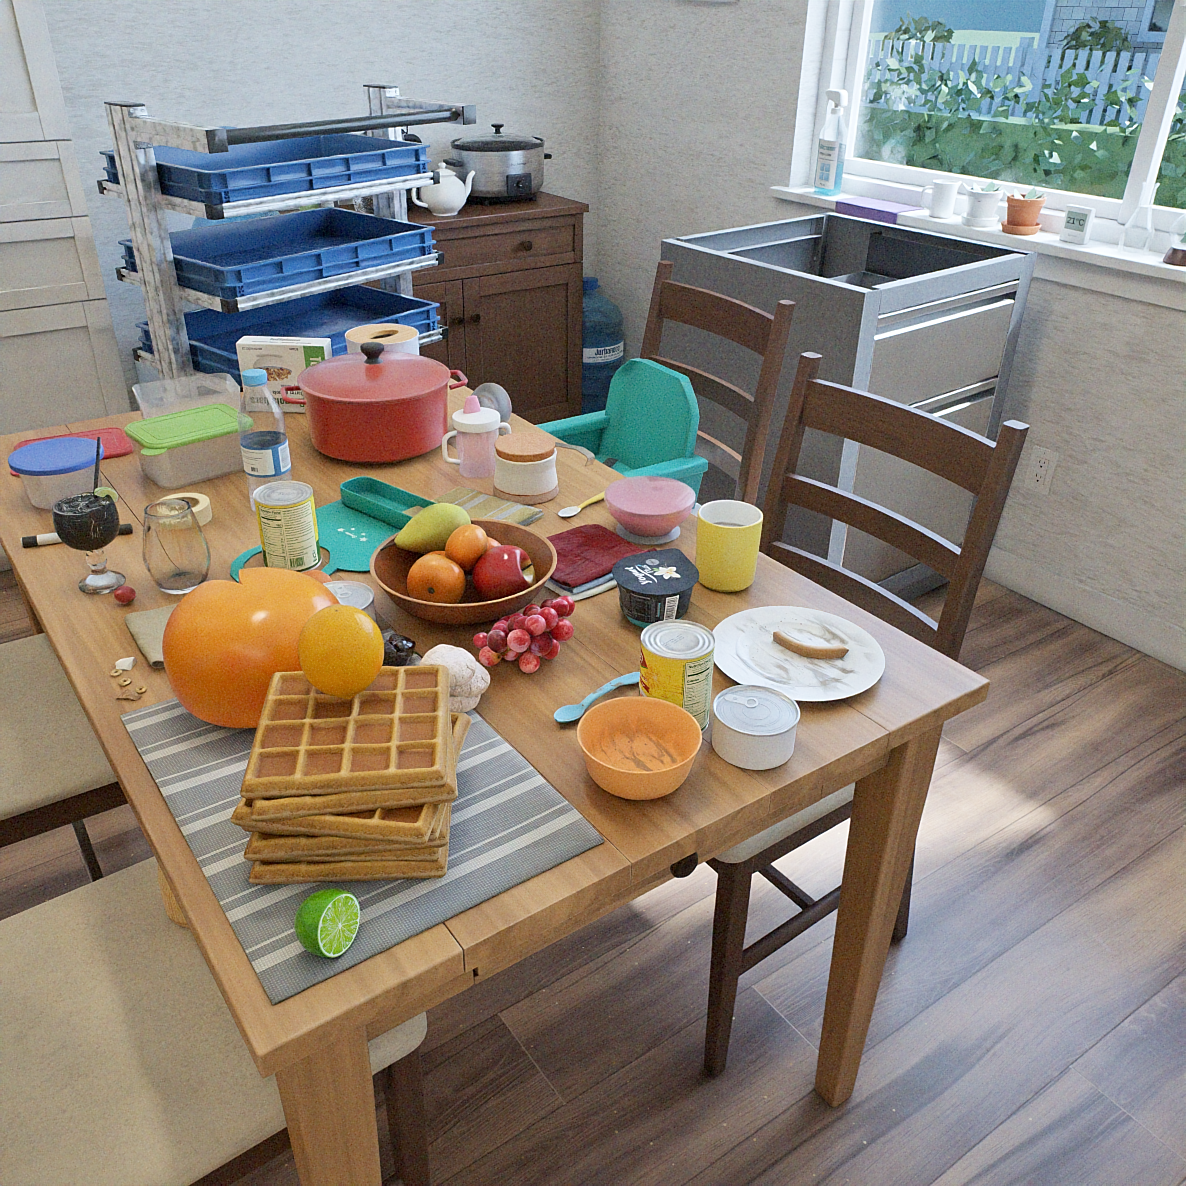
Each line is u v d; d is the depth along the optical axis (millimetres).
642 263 3848
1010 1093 1591
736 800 1020
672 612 1269
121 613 1305
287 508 1348
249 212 2155
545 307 3576
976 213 2678
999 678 2538
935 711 1157
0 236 2530
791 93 3081
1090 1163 1501
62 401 2763
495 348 3528
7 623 2695
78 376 2761
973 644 2668
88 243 2641
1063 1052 1653
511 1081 1593
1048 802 2155
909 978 1768
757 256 2752
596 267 4084
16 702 1603
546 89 3664
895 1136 1528
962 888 1946
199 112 3074
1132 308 2446
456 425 1634
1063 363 2619
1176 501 2485
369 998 819
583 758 1072
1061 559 2773
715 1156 1497
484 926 880
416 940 867
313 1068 855
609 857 951
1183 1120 1560
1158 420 2467
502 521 1402
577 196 3908
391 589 1300
